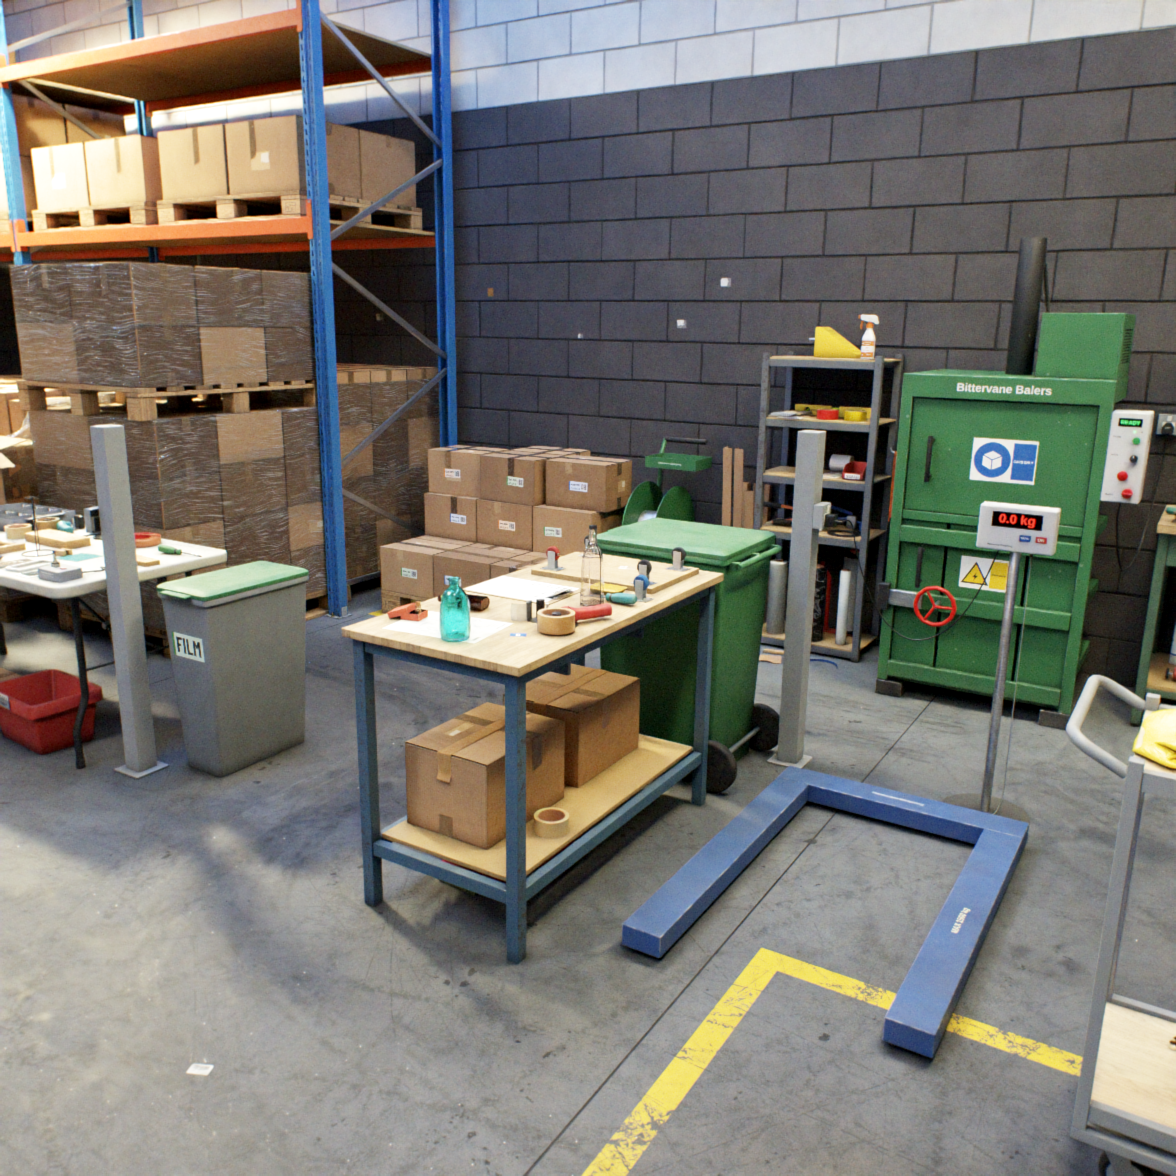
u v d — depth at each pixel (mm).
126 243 7353
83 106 7634
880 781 3910
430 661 2709
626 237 5909
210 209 6279
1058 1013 2595
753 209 5485
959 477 4479
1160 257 4564
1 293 9266
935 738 4328
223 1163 2097
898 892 3142
